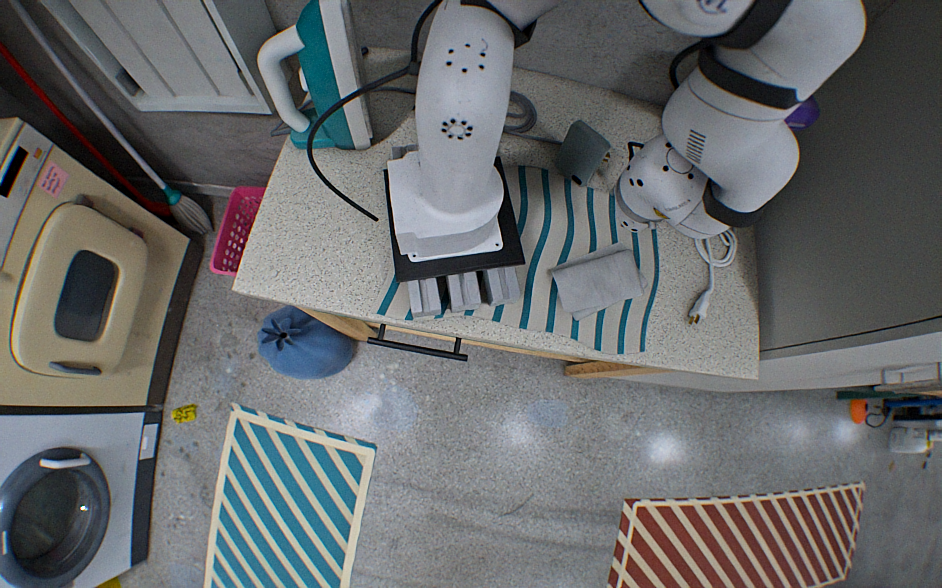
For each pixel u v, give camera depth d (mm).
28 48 565
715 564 1233
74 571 658
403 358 1389
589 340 550
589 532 1266
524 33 324
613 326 558
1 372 540
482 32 267
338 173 592
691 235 362
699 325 570
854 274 402
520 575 1211
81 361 787
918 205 294
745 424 1401
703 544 1257
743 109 212
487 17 274
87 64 676
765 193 256
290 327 1083
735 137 236
